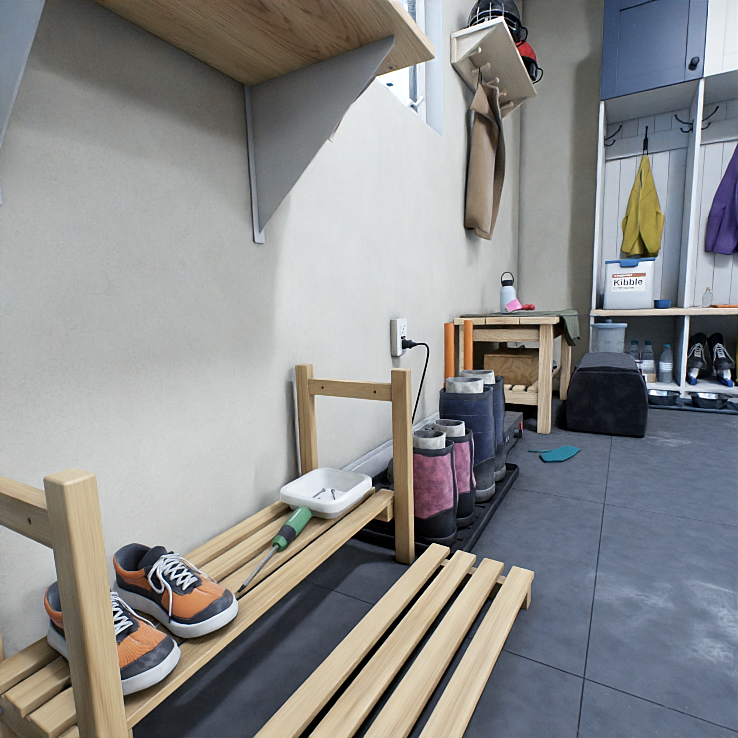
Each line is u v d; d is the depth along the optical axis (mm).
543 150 2814
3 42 449
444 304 1816
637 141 2542
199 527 798
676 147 2459
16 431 550
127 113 652
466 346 1705
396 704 538
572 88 2690
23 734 450
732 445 1559
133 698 446
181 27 664
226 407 840
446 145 1757
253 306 889
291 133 817
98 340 631
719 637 688
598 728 549
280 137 830
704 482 1259
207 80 771
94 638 356
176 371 743
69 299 596
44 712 433
